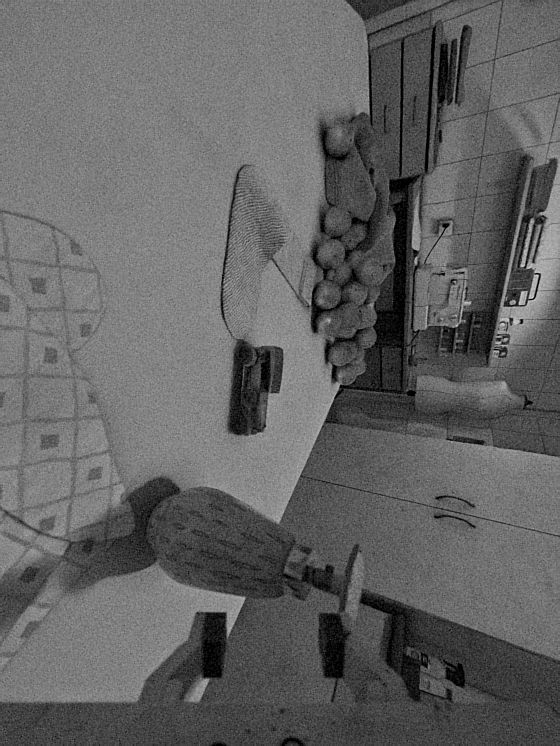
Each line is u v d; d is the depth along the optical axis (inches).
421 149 61.23
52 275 6.16
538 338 87.92
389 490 62.44
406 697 4.37
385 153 63.84
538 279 77.01
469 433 97.86
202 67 9.36
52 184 6.11
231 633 50.45
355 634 5.40
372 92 59.37
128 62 7.28
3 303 5.44
